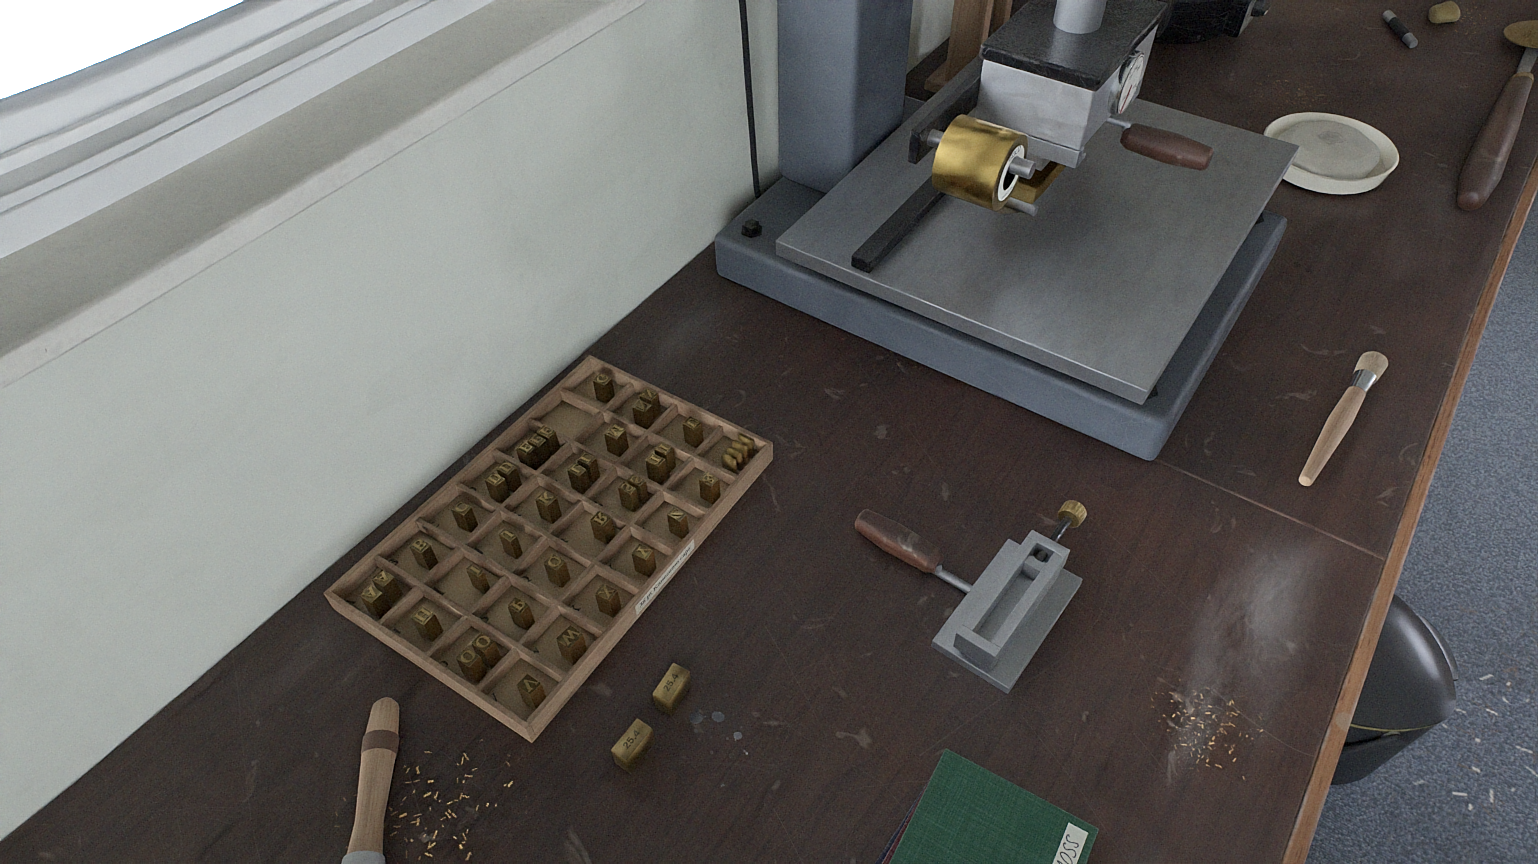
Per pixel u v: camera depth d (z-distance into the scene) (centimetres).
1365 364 84.7
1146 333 75.7
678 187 92.3
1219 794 62.5
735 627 70.9
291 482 68.9
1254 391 85.5
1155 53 123.9
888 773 63.7
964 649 67.3
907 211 84.6
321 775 64.4
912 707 66.7
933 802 61.5
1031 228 84.6
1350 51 123.2
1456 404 84.3
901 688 67.6
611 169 83.2
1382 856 146.2
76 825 62.7
